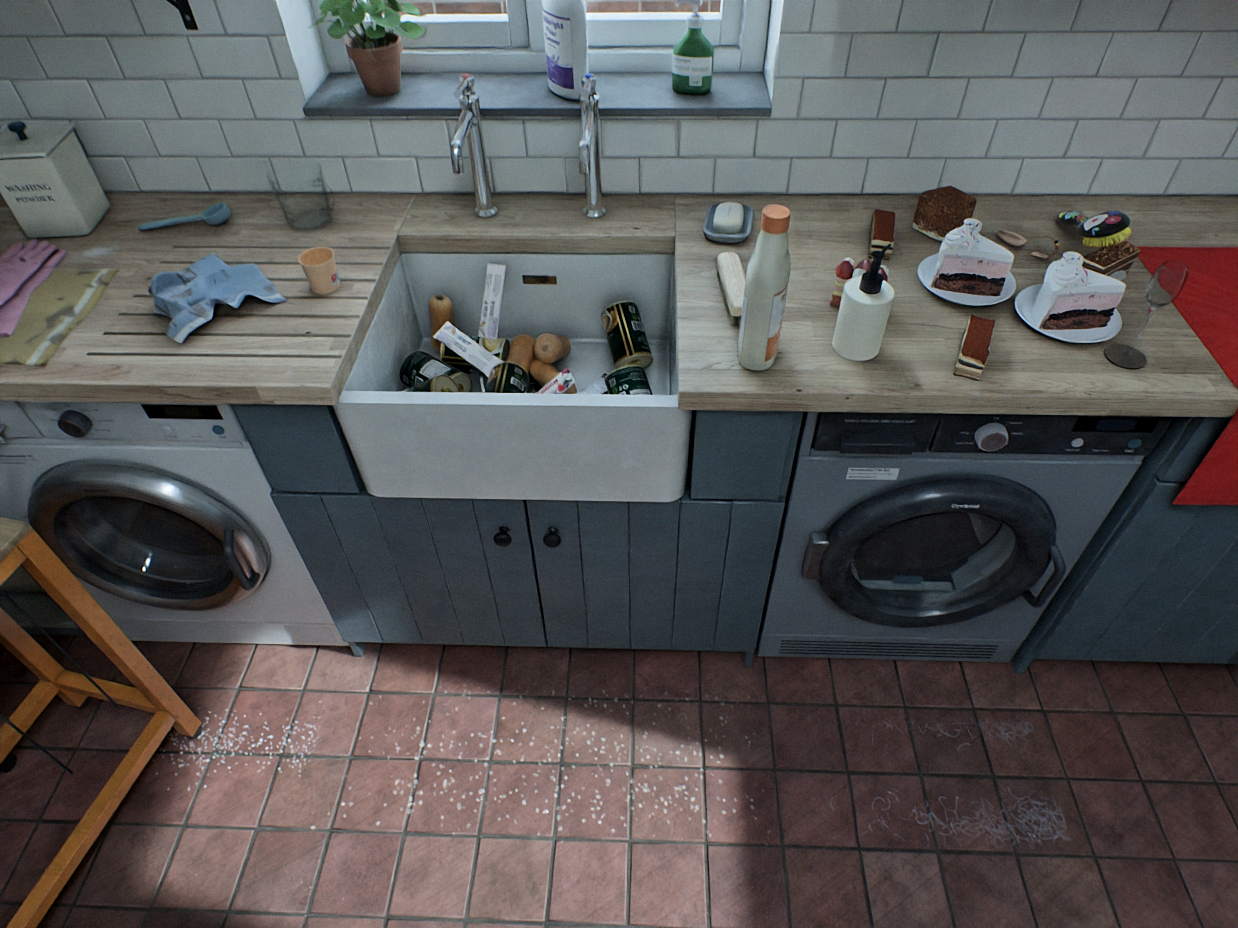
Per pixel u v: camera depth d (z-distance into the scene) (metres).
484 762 1.751
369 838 1.641
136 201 1.665
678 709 1.828
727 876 1.580
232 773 1.741
